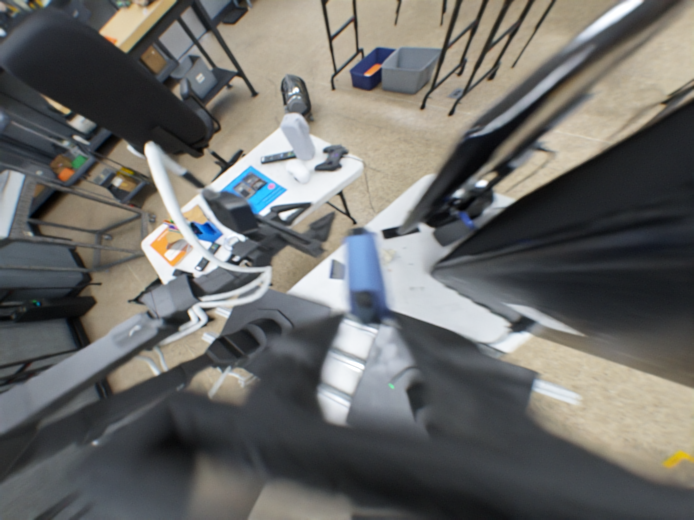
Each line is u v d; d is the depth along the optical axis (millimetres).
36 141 2294
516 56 1203
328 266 561
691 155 111
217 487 1075
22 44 592
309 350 63
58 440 176
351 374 472
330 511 757
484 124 129
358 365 445
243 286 220
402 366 414
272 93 1825
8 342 1391
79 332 1687
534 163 1021
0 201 1036
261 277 229
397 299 484
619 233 102
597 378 762
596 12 1127
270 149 757
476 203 472
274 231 210
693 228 78
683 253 81
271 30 2111
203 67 1612
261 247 209
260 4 2332
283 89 1518
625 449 698
